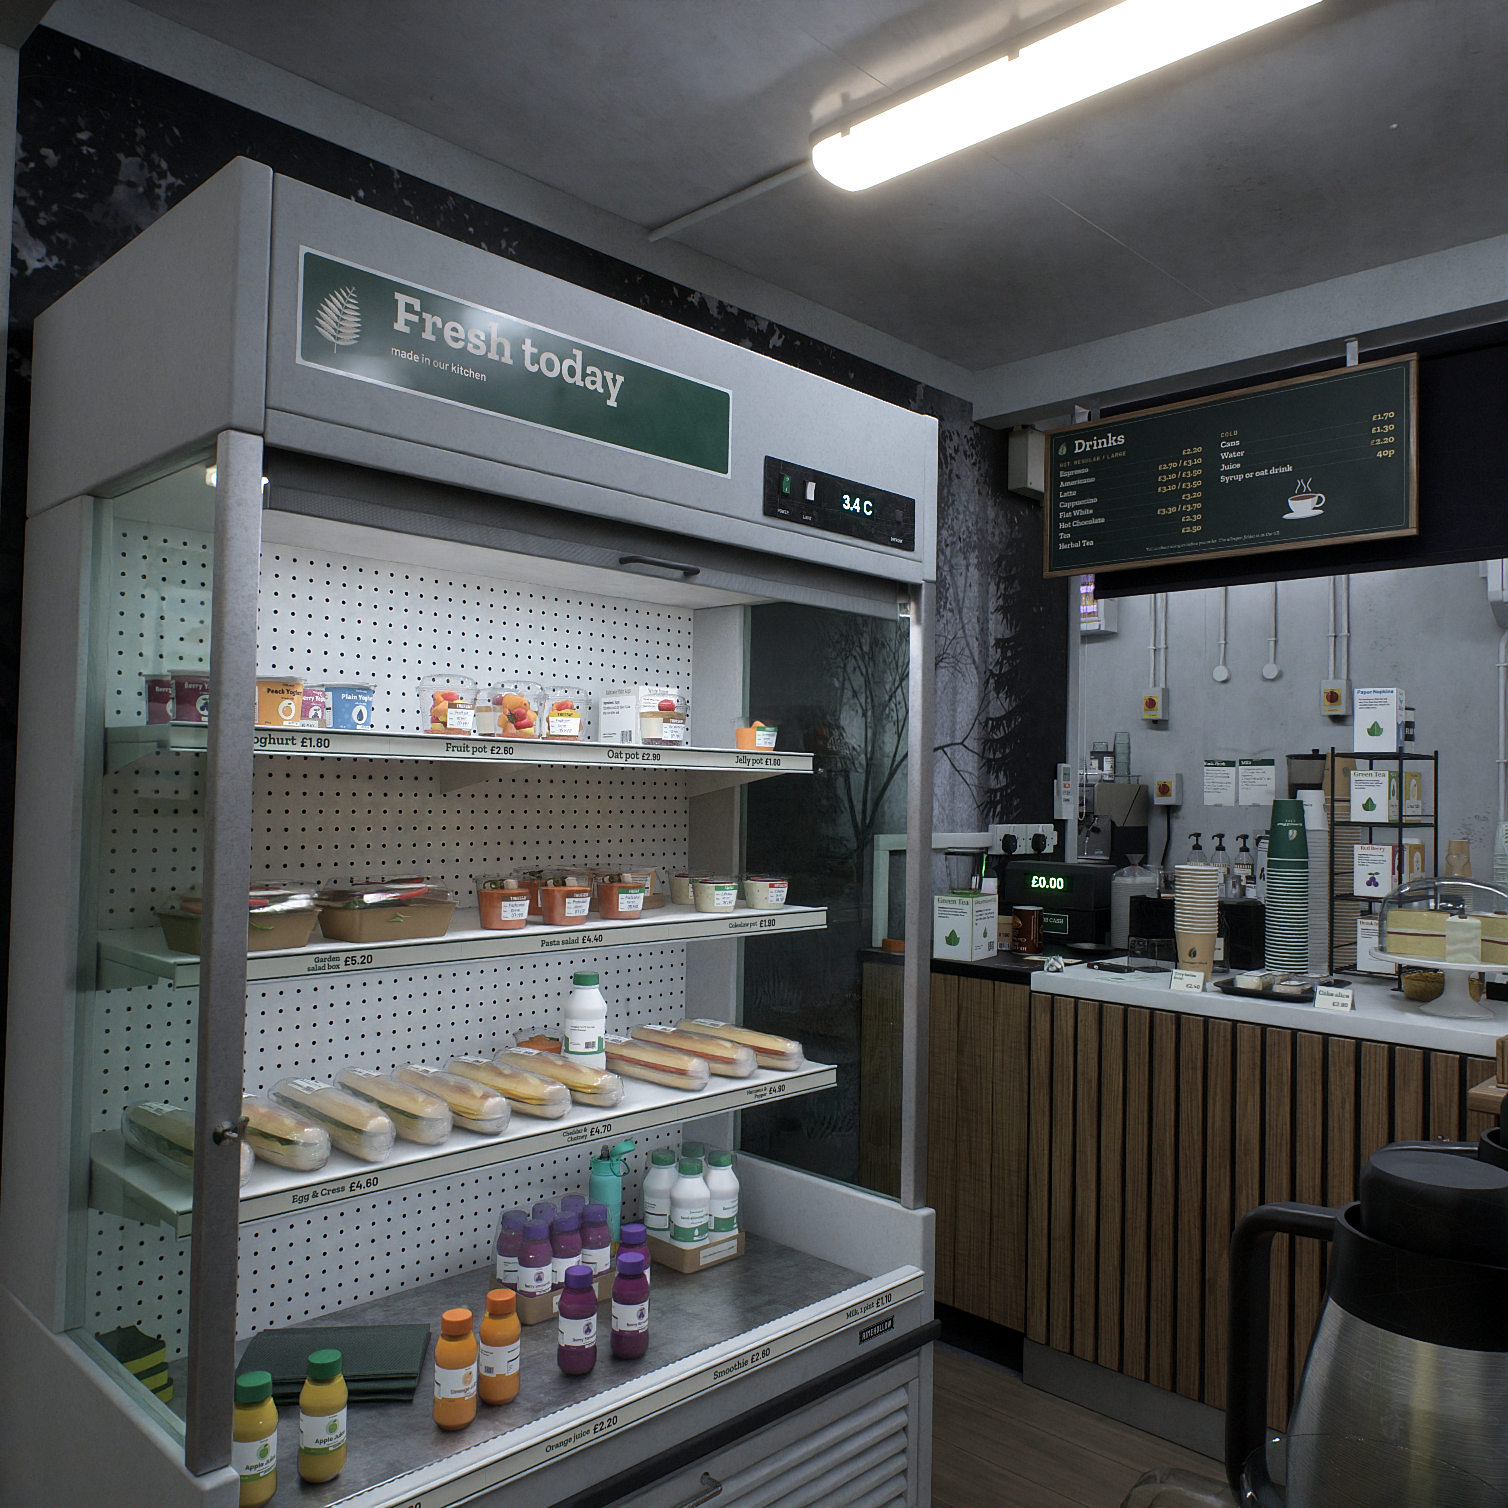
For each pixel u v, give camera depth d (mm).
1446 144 2242
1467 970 2221
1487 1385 481
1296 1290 2335
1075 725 3881
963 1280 2877
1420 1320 494
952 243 2692
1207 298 2960
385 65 2063
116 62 1892
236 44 2011
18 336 1794
